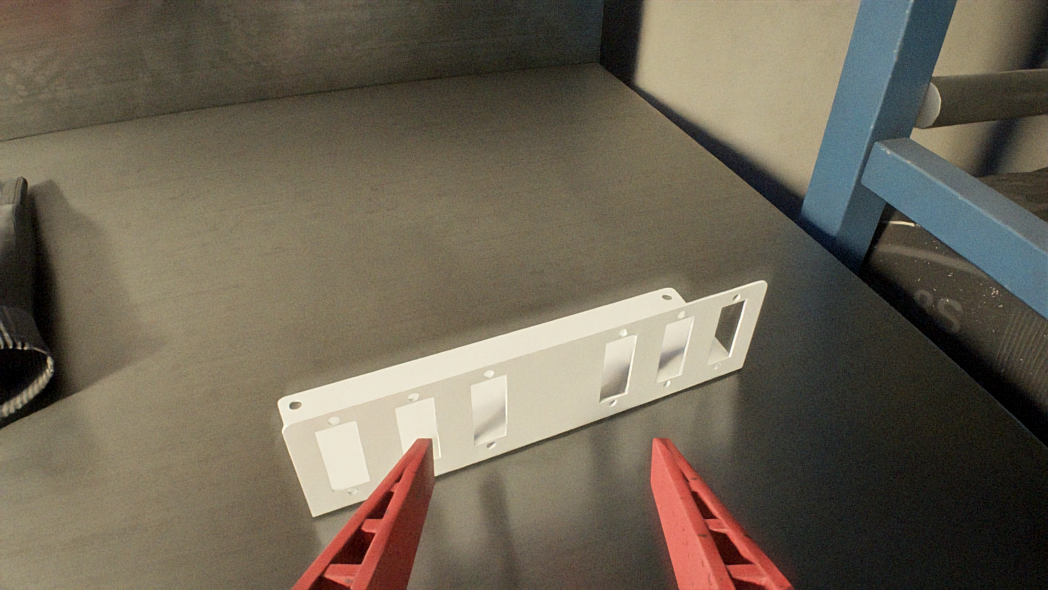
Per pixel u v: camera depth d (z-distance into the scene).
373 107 0.450
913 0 0.326
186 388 0.239
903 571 0.185
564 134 0.418
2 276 0.248
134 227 0.327
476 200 0.351
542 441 0.224
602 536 0.195
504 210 0.343
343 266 0.302
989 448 0.221
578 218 0.338
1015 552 0.188
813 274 0.303
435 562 0.188
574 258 0.310
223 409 0.232
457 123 0.429
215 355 0.254
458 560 0.188
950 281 0.399
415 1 0.453
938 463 0.216
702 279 0.298
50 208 0.342
